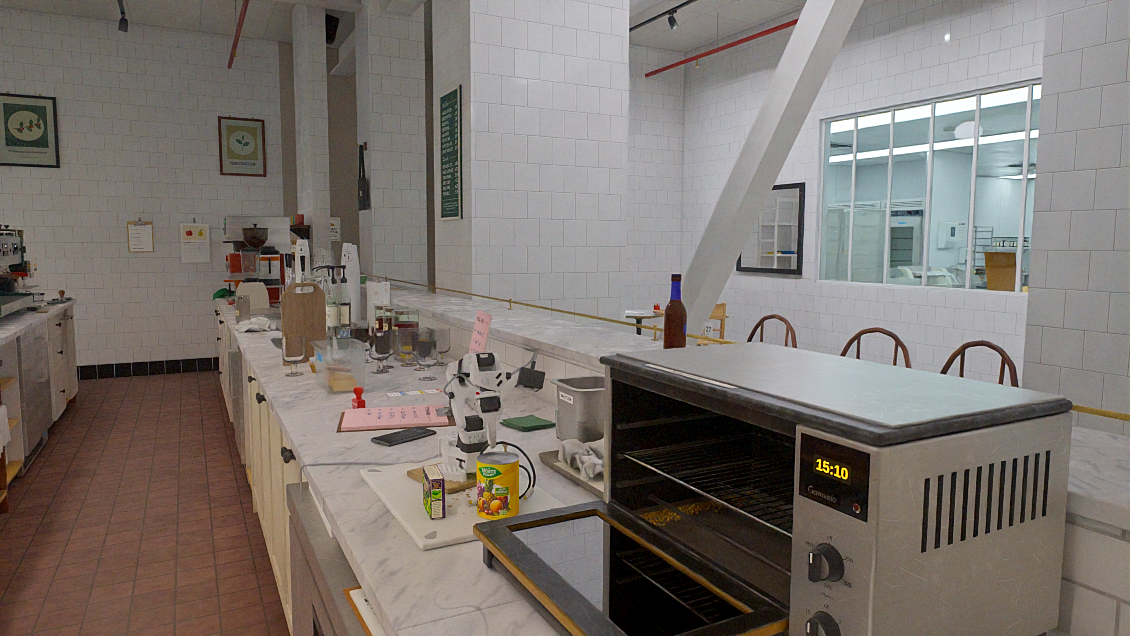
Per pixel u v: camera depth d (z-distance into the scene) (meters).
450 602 0.997
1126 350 2.676
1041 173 2.917
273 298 5.740
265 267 5.466
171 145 7.493
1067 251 2.842
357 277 4.302
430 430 1.865
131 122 7.312
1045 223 2.911
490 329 2.624
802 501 0.803
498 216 3.991
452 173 4.133
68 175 7.105
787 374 1.009
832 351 6.553
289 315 2.870
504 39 3.919
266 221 5.908
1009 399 0.853
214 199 7.721
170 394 6.644
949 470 0.766
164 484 4.193
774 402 0.849
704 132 8.031
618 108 4.288
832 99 6.441
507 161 3.988
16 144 6.884
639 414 1.219
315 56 6.158
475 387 1.464
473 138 3.885
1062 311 2.867
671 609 0.981
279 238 5.965
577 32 4.120
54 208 7.075
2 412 3.468
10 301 4.563
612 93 4.261
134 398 6.470
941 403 0.830
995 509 0.811
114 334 7.399
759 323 4.268
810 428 0.791
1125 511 0.852
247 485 4.183
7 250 4.608
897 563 0.739
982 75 5.231
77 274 7.208
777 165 4.524
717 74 7.799
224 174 7.724
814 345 6.739
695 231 8.242
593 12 4.157
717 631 0.807
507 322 2.765
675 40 7.782
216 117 7.664
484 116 3.904
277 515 2.711
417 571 1.090
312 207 6.250
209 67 7.594
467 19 3.858
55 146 7.017
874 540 0.721
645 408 1.224
